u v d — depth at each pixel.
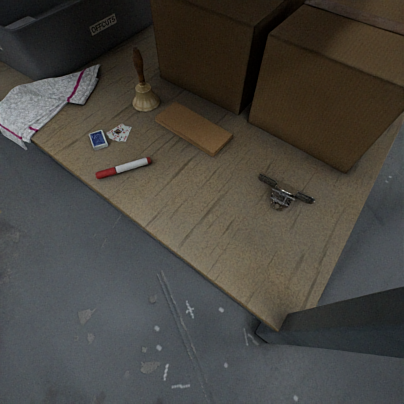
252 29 0.512
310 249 0.518
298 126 0.604
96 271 0.697
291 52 0.491
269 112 0.629
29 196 0.811
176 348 0.609
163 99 0.740
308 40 0.483
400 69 0.442
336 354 0.612
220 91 0.684
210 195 0.577
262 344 0.619
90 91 0.743
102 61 0.828
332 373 0.593
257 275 0.488
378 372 0.597
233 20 0.521
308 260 0.506
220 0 0.557
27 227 0.757
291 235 0.533
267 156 0.640
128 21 0.863
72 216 0.780
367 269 0.721
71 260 0.710
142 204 0.560
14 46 0.659
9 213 0.778
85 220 0.774
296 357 0.607
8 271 0.690
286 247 0.519
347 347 0.274
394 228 0.790
